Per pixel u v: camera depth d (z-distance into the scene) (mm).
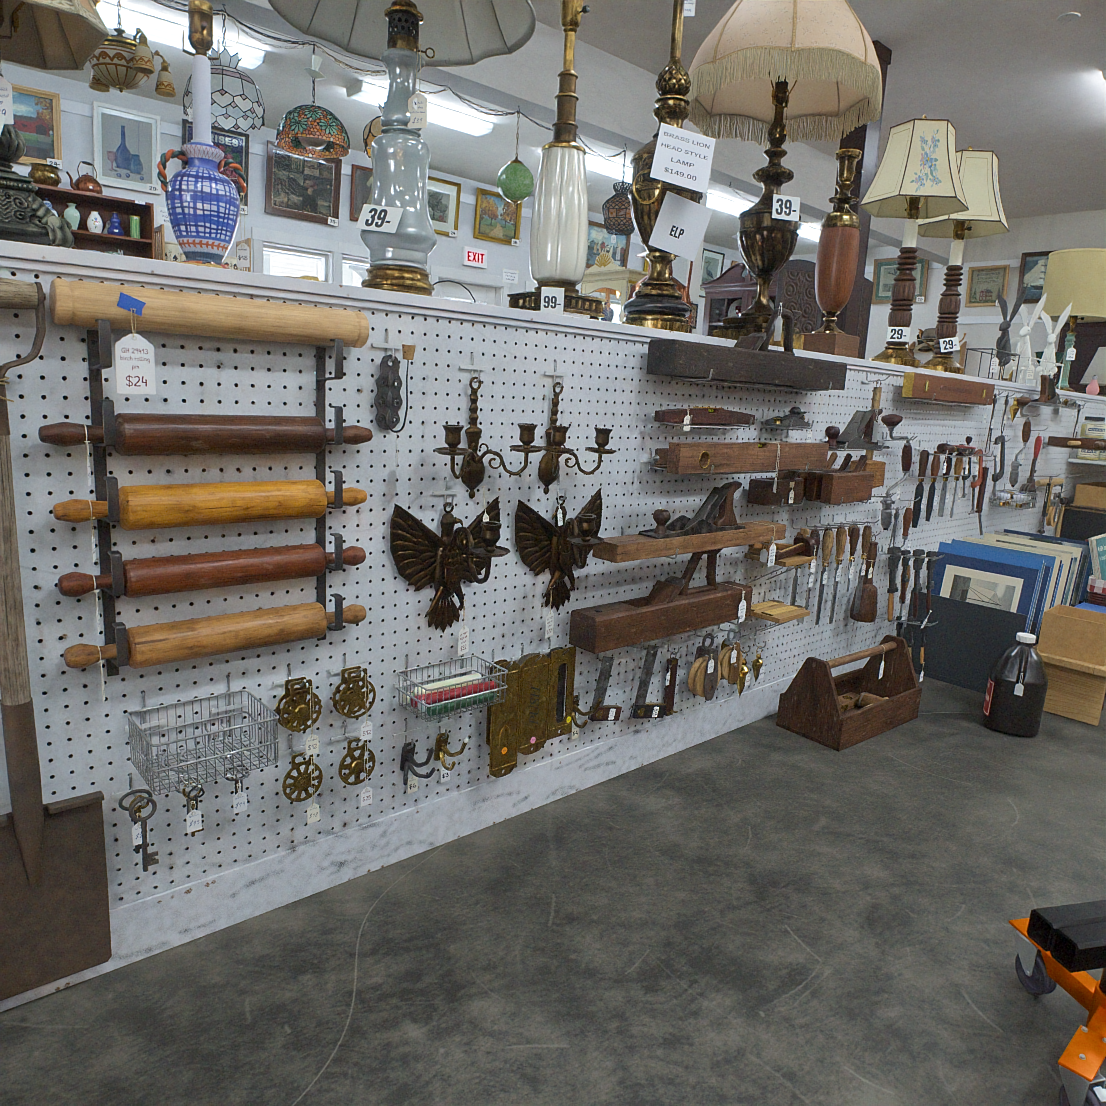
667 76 1737
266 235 7082
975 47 5049
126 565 1095
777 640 2355
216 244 1156
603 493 1752
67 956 1140
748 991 1258
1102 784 2043
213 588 1222
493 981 1251
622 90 5674
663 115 1763
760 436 2105
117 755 1171
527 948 1332
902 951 1368
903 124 2462
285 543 1286
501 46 1480
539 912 1428
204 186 1117
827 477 2148
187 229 1133
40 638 1075
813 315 6212
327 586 1351
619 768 1964
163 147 6421
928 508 2798
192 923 1294
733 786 1942
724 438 2009
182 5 3861
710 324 8019
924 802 1906
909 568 2754
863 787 1969
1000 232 2807
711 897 1498
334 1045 1108
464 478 1486
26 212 983
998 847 1718
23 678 1026
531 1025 1166
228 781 1296
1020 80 5494
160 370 1114
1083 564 2984
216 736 1268
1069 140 6599
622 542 1625
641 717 1922
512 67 5039
